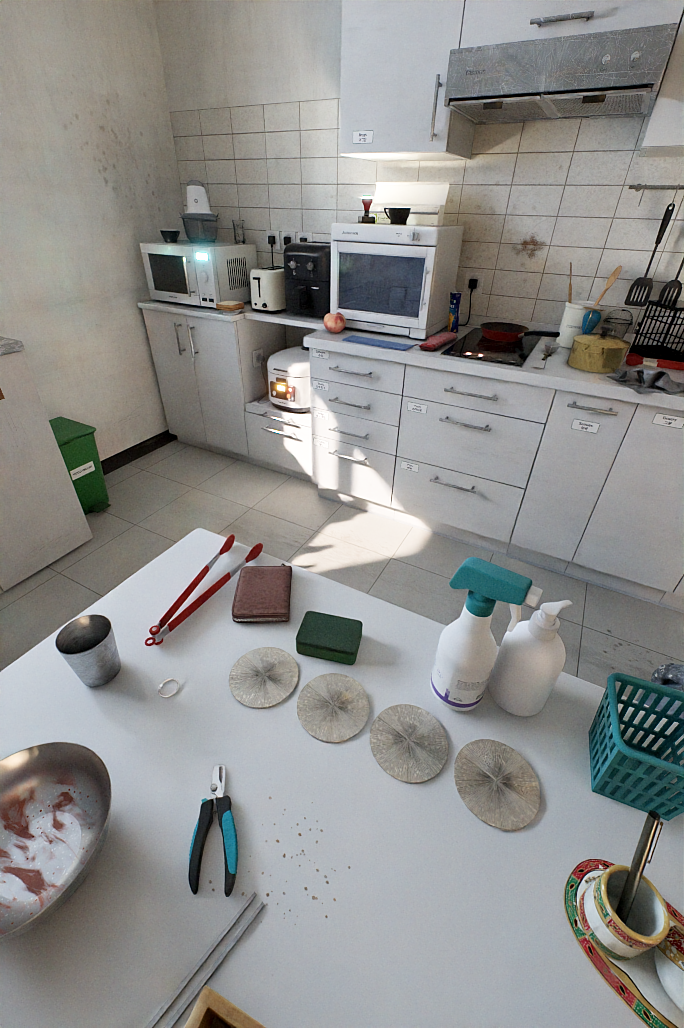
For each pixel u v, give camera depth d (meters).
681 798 0.474
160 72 2.185
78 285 2.132
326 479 2.240
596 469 1.592
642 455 1.499
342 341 1.800
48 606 1.724
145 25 2.063
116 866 0.462
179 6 2.020
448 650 0.567
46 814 0.494
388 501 2.119
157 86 2.191
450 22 1.380
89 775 0.505
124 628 0.719
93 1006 0.381
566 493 1.688
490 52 1.307
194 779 0.533
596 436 1.538
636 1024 0.379
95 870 0.459
